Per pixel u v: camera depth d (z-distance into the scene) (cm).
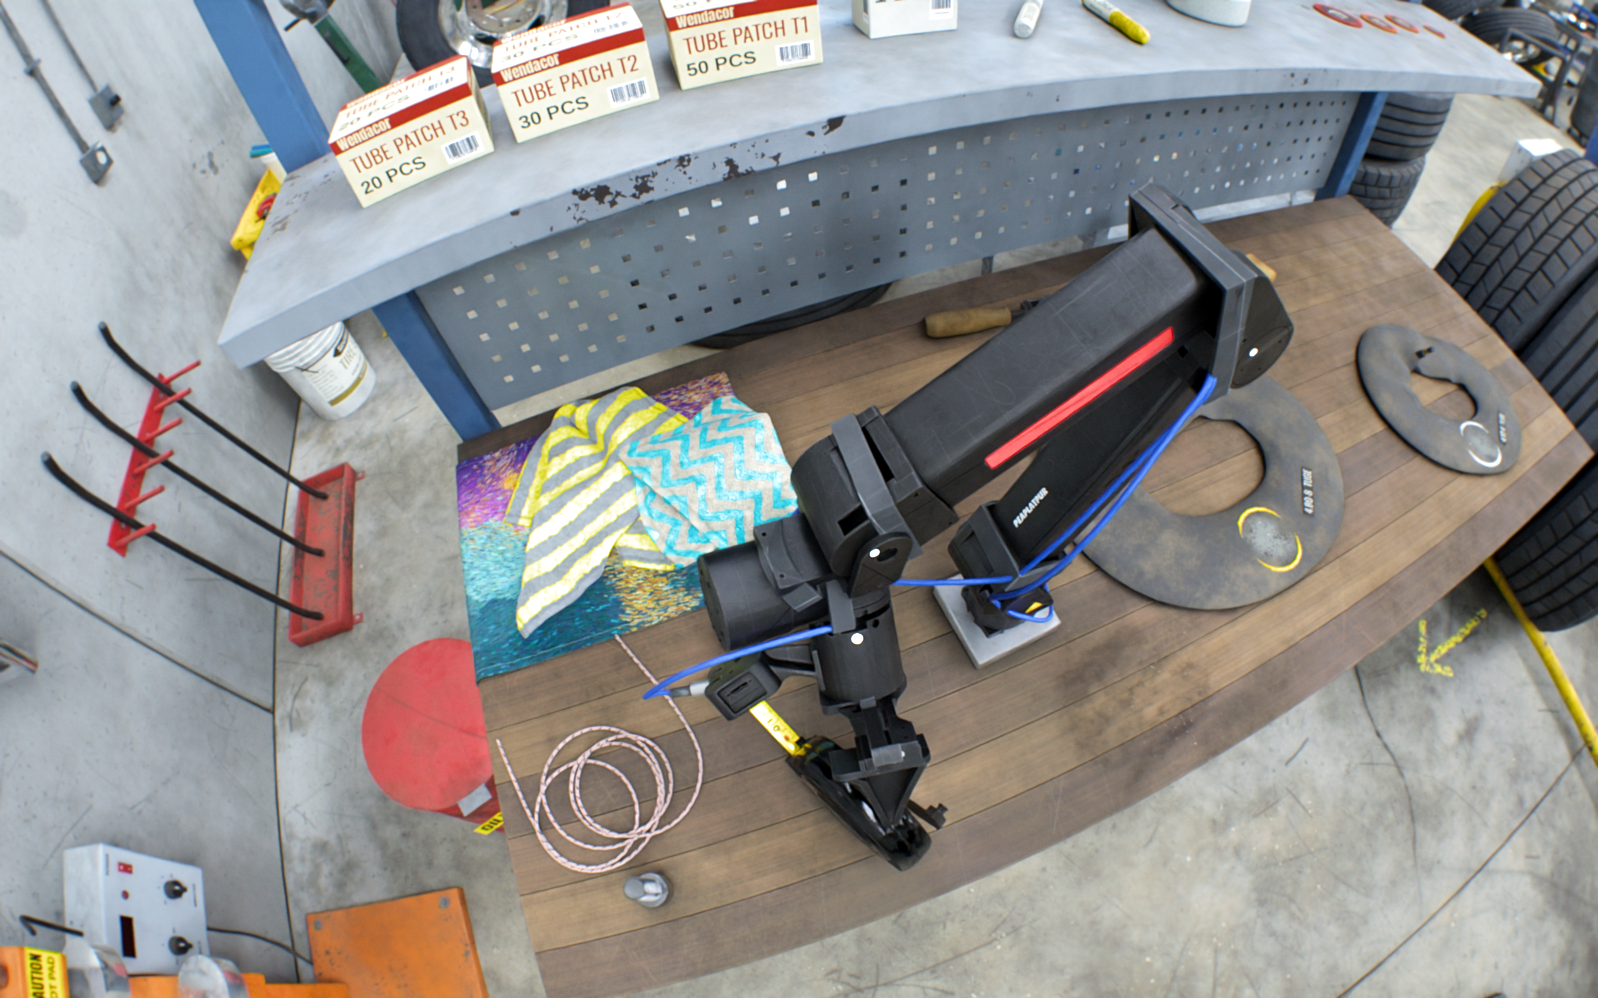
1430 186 248.2
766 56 44.3
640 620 68.8
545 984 49.7
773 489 73.2
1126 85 44.3
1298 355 80.7
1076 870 122.9
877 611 44.7
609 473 74.8
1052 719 59.8
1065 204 90.6
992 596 51.0
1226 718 57.3
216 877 106.6
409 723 105.8
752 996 115.2
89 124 110.8
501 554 74.4
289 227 42.8
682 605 69.4
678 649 67.0
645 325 85.0
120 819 87.2
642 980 49.9
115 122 122.4
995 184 84.3
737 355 87.6
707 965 50.5
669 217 73.8
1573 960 79.2
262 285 38.7
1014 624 61.3
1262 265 86.8
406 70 418.4
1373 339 79.9
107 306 120.3
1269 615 62.2
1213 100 81.0
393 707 107.8
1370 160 158.8
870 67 44.8
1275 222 97.1
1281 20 53.1
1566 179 87.0
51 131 95.8
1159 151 86.8
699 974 50.1
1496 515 63.9
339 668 160.7
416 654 114.5
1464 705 124.5
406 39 242.7
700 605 69.2
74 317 107.4
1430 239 223.6
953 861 53.9
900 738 40.8
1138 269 32.5
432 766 101.8
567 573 71.7
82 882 61.6
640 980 49.9
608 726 63.1
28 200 90.1
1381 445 71.7
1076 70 43.5
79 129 106.8
